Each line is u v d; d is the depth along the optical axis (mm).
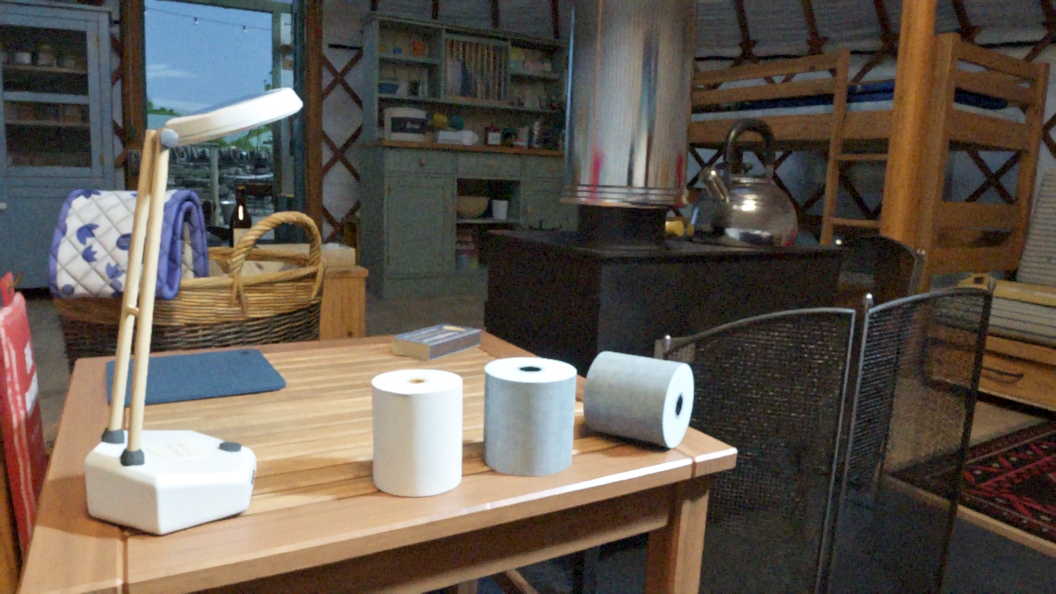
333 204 4719
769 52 4310
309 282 1304
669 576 650
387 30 4000
